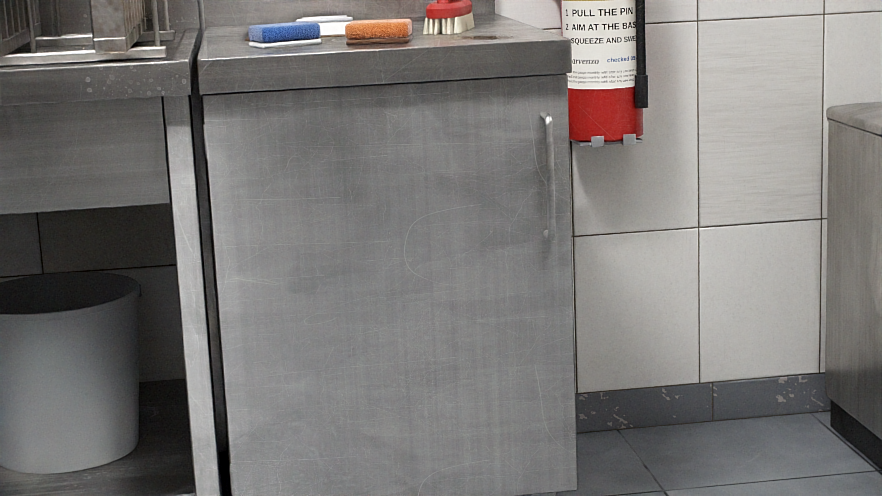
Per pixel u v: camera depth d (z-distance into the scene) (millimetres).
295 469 2274
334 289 2224
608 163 2938
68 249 2829
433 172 2207
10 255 2816
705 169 2967
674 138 2945
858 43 2956
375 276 2228
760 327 3053
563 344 2291
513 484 2327
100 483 2335
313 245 2205
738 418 3091
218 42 2383
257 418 2249
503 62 2167
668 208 2974
